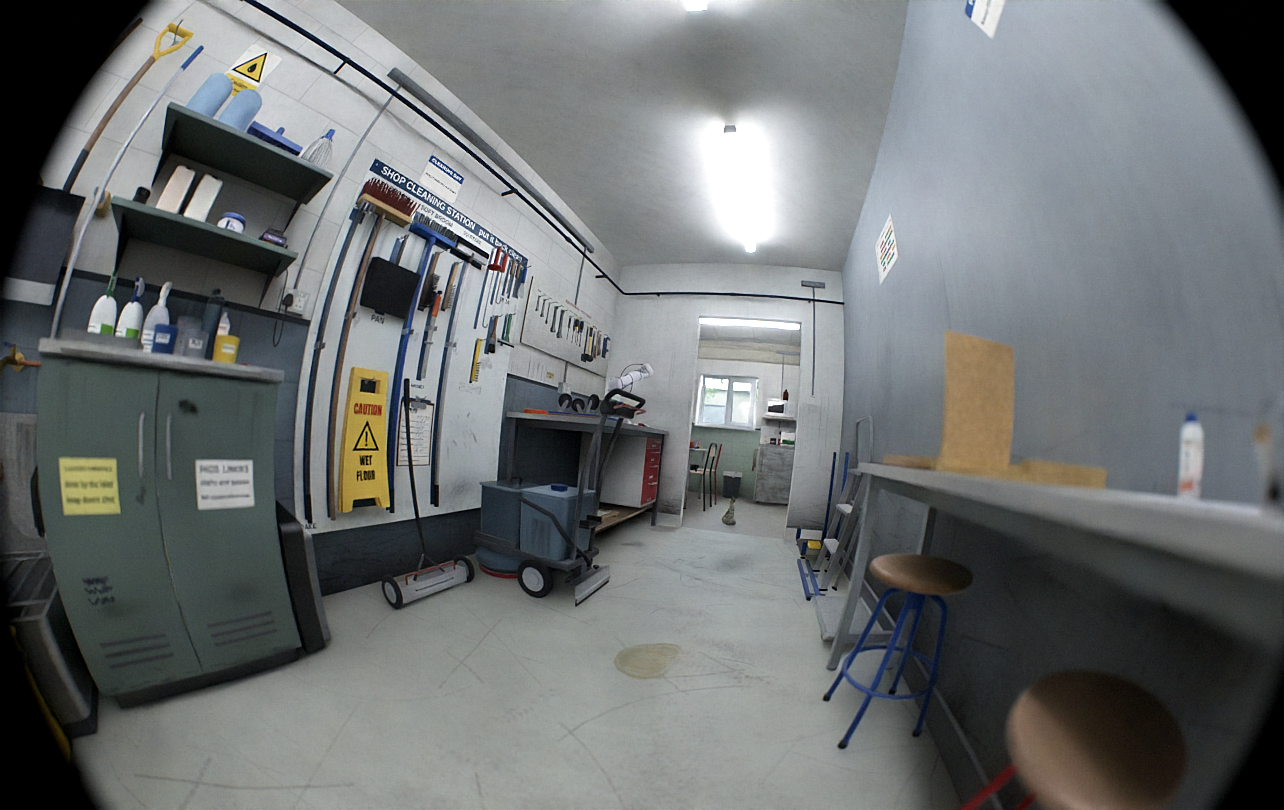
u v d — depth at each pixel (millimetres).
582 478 1740
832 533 2380
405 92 879
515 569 1843
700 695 1031
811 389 3316
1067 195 254
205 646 246
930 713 697
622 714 902
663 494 3670
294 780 202
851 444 2766
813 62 934
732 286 3529
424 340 1584
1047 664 314
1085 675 153
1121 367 234
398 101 878
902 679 986
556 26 819
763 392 6192
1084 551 175
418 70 853
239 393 471
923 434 1330
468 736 656
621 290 3656
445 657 995
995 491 361
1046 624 371
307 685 528
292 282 805
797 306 3356
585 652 1250
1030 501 273
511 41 867
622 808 519
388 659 856
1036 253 449
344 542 1197
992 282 700
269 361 784
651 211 2705
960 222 810
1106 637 177
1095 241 225
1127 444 226
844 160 1647
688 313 3644
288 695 438
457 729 668
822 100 1192
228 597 384
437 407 1741
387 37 528
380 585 1346
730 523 3896
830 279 3261
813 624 1576
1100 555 146
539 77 1182
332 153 720
